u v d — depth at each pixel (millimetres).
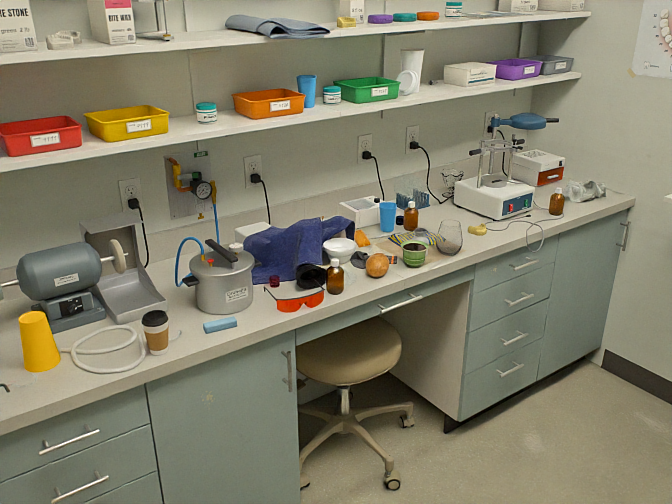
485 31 2690
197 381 1708
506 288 2409
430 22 2211
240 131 1897
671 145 2531
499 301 2411
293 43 2181
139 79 1920
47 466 1533
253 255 2055
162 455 1725
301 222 2013
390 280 2012
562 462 2484
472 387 2506
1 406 1449
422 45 2516
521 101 2980
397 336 2358
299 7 2148
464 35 2628
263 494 2012
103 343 1687
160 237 2119
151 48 1663
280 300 1809
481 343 2437
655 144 2583
